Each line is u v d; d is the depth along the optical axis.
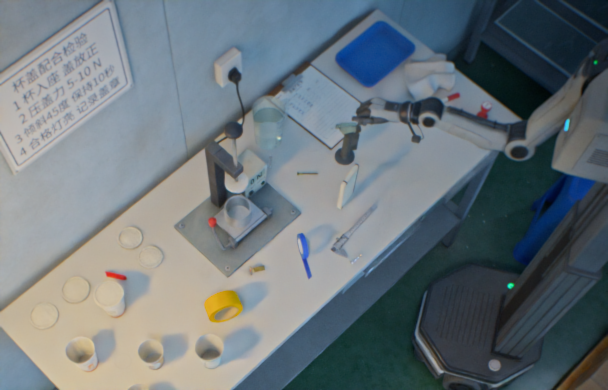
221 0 1.978
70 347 2.098
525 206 3.338
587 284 2.211
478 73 3.578
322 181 2.385
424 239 2.997
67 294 2.241
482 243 3.275
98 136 2.006
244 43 2.200
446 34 3.315
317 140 2.436
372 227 2.331
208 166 2.145
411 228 2.375
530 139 2.032
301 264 2.287
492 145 2.096
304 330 2.864
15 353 2.515
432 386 3.056
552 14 3.430
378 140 2.438
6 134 1.735
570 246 2.186
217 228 2.311
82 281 2.256
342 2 2.448
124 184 2.267
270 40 2.293
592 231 2.015
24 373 2.666
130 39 1.826
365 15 2.629
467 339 2.853
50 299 2.244
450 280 2.937
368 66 2.532
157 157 2.295
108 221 2.351
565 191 2.861
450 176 2.394
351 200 2.363
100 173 2.134
